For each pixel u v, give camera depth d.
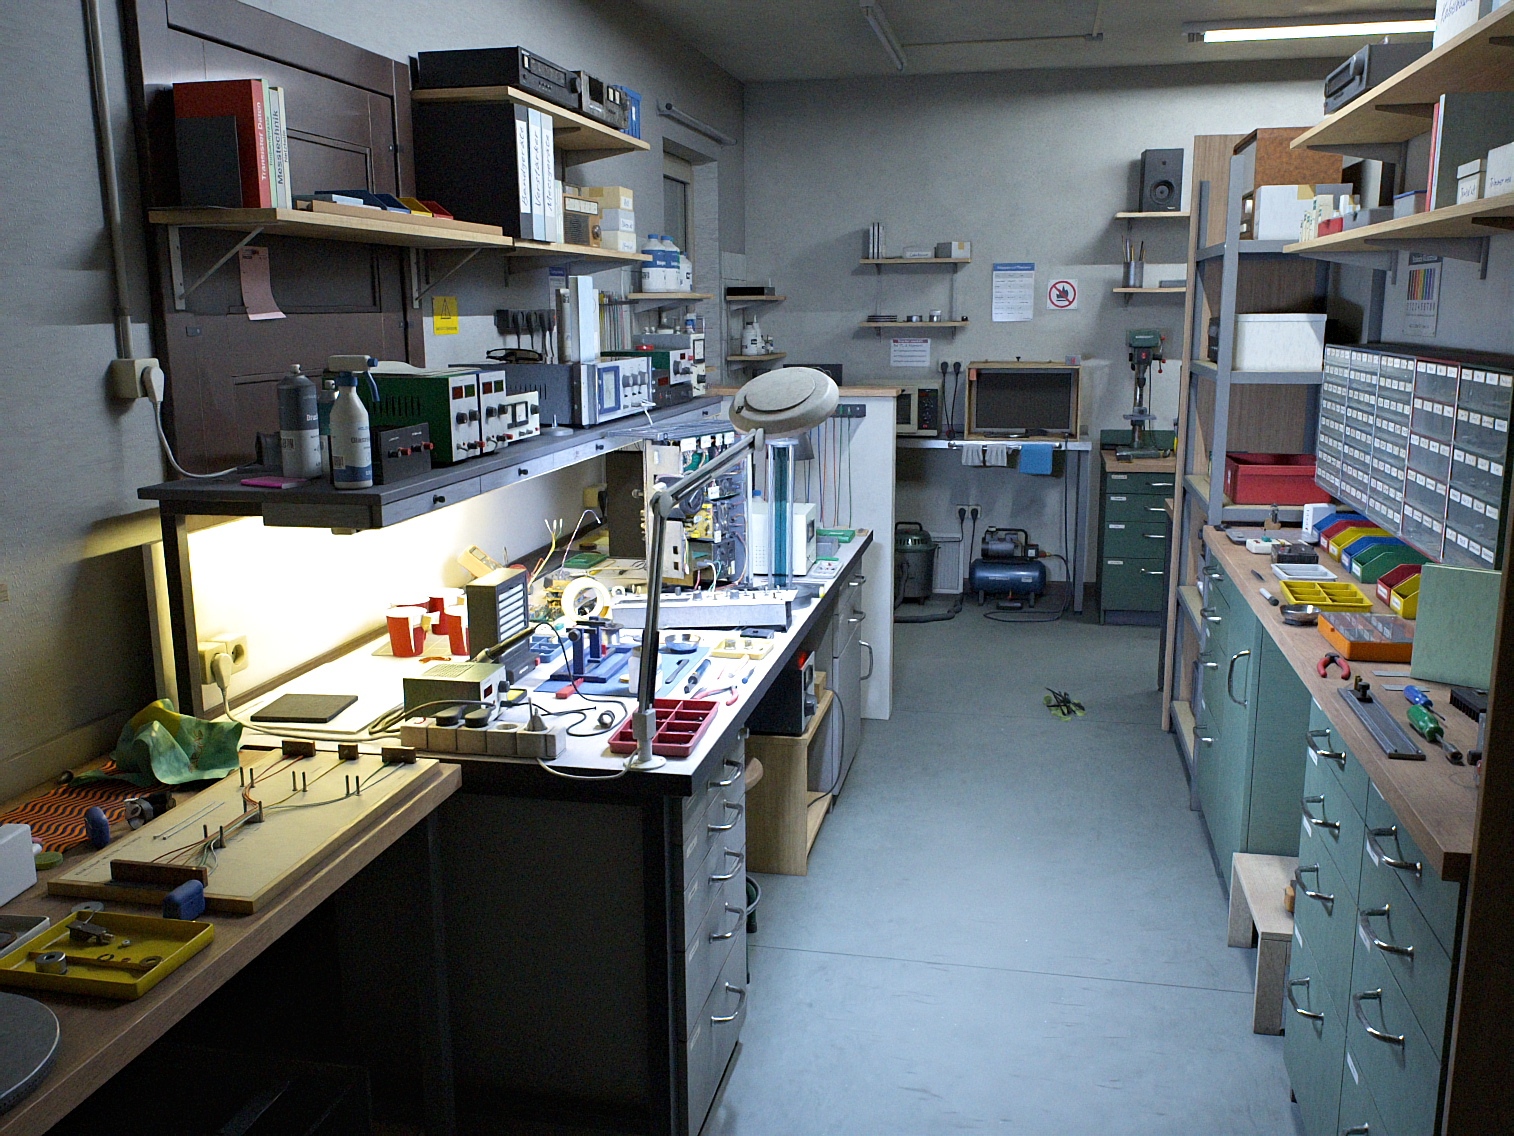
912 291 6.987
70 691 2.213
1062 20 5.477
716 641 3.000
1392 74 2.794
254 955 1.627
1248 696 3.147
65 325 2.173
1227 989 3.027
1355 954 2.069
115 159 2.276
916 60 6.343
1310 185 3.719
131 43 2.286
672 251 5.129
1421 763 1.878
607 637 2.934
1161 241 6.677
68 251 2.174
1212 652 3.785
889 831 3.954
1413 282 3.399
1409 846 1.801
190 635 2.312
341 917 2.405
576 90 3.599
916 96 6.791
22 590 2.100
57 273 2.151
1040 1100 2.612
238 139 2.337
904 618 6.531
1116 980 3.071
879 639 4.963
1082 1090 2.644
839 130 6.905
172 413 2.411
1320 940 2.311
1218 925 3.339
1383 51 2.789
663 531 2.184
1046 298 6.850
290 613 2.714
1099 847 3.824
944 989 3.038
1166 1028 2.867
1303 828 2.482
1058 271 6.811
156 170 2.340
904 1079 2.687
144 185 2.334
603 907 2.286
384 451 2.271
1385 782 1.842
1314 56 6.331
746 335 6.676
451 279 3.591
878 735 4.838
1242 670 3.248
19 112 2.060
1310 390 4.524
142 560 2.381
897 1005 2.971
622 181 5.019
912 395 6.680
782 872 3.657
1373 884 1.978
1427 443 2.730
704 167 6.499
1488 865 1.546
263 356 2.700
